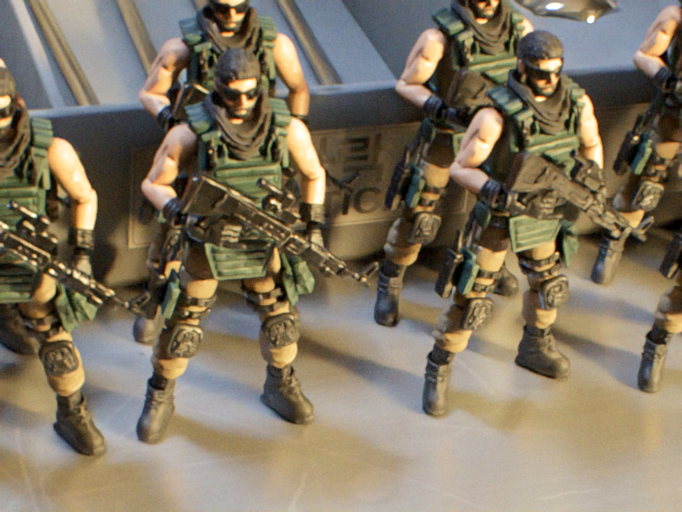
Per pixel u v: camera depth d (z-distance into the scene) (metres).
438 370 0.491
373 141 0.512
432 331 0.522
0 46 0.550
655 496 0.480
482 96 0.472
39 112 0.471
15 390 0.482
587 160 0.449
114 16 0.630
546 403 0.504
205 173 0.426
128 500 0.455
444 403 0.492
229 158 0.422
